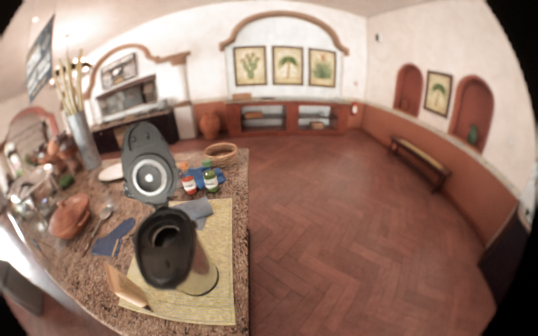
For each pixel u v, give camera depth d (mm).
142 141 264
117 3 1135
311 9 2537
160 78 3451
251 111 3923
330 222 1544
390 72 2461
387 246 1127
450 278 457
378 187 1937
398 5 1202
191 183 646
